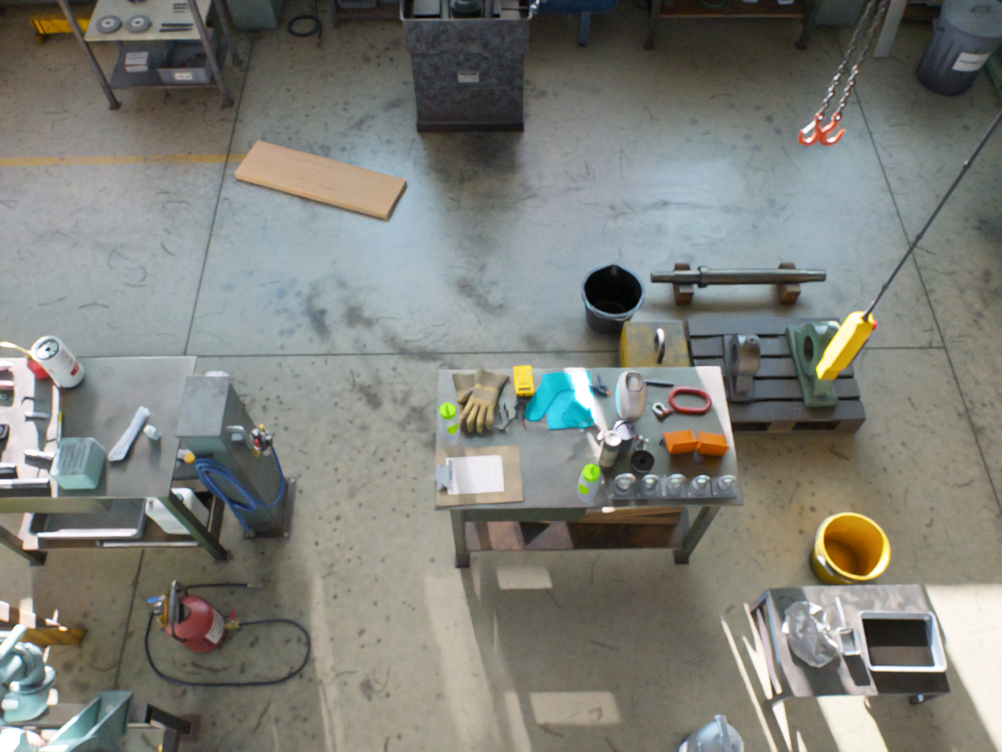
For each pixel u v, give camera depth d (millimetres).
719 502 2999
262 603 3606
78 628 3489
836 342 2802
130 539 3558
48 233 4692
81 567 3687
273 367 4230
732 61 5459
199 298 4455
